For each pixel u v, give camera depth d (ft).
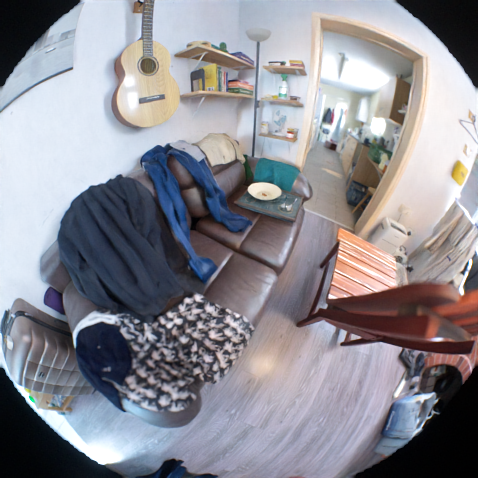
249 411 1.347
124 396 0.441
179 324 1.468
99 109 1.091
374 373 1.362
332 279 2.012
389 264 2.058
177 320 1.489
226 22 1.367
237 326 1.490
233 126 4.157
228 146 2.764
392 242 2.952
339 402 1.142
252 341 2.479
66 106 0.609
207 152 2.367
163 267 1.572
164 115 1.900
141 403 0.468
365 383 1.266
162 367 0.848
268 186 3.345
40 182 0.725
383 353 1.647
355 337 2.210
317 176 7.959
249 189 3.183
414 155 1.772
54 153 0.791
